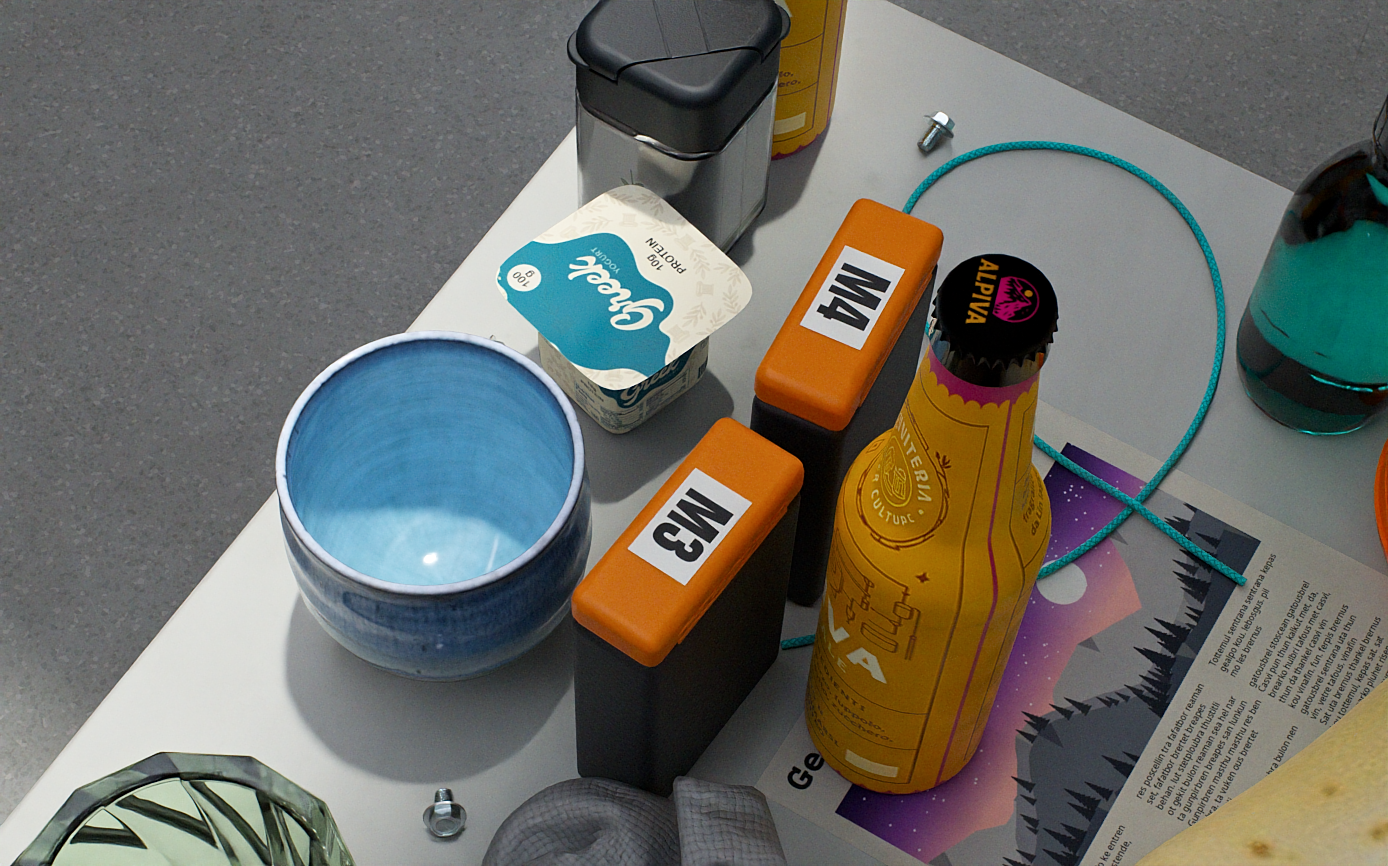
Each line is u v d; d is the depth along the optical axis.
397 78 1.926
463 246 1.842
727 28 0.715
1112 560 0.739
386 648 0.656
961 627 0.594
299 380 1.775
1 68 1.921
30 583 1.682
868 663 0.625
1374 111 1.937
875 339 0.636
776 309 0.784
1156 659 0.722
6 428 1.747
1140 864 0.654
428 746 0.701
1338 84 1.950
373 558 0.718
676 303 0.723
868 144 0.821
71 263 1.824
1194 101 1.937
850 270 0.647
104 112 1.901
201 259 1.830
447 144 1.893
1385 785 0.654
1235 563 0.739
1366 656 0.724
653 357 0.712
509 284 0.725
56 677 1.645
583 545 0.667
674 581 0.597
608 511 0.743
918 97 0.832
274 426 1.754
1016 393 0.526
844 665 0.638
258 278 1.822
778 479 0.613
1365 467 0.759
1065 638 0.725
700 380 0.769
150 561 1.694
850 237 0.653
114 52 1.933
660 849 0.647
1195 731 0.710
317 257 1.833
